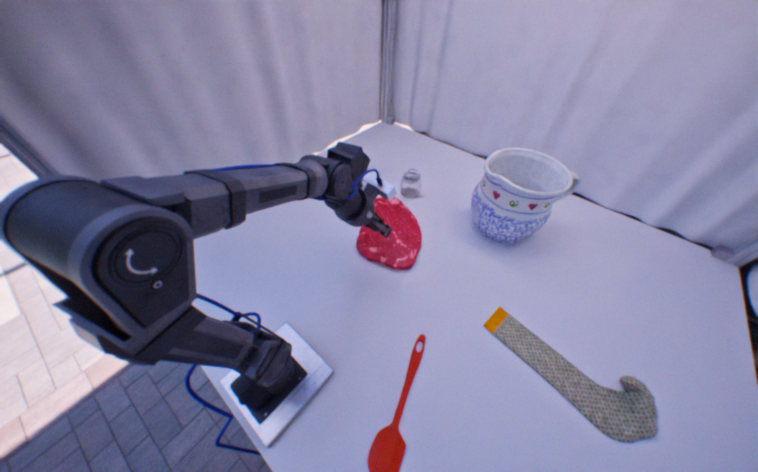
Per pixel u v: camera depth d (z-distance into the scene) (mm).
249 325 406
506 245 739
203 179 230
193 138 687
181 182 212
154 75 572
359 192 531
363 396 479
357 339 548
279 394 459
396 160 1017
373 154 1041
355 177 464
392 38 1004
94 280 146
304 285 630
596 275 679
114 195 170
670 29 597
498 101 916
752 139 605
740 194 667
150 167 655
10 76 441
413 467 415
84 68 500
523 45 789
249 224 760
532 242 750
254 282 631
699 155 678
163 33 551
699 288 663
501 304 614
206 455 1093
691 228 767
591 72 724
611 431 450
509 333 561
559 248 738
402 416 460
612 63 689
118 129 574
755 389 509
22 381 1250
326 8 798
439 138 1138
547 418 465
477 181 941
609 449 439
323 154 1028
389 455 420
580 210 852
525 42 783
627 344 560
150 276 172
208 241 712
